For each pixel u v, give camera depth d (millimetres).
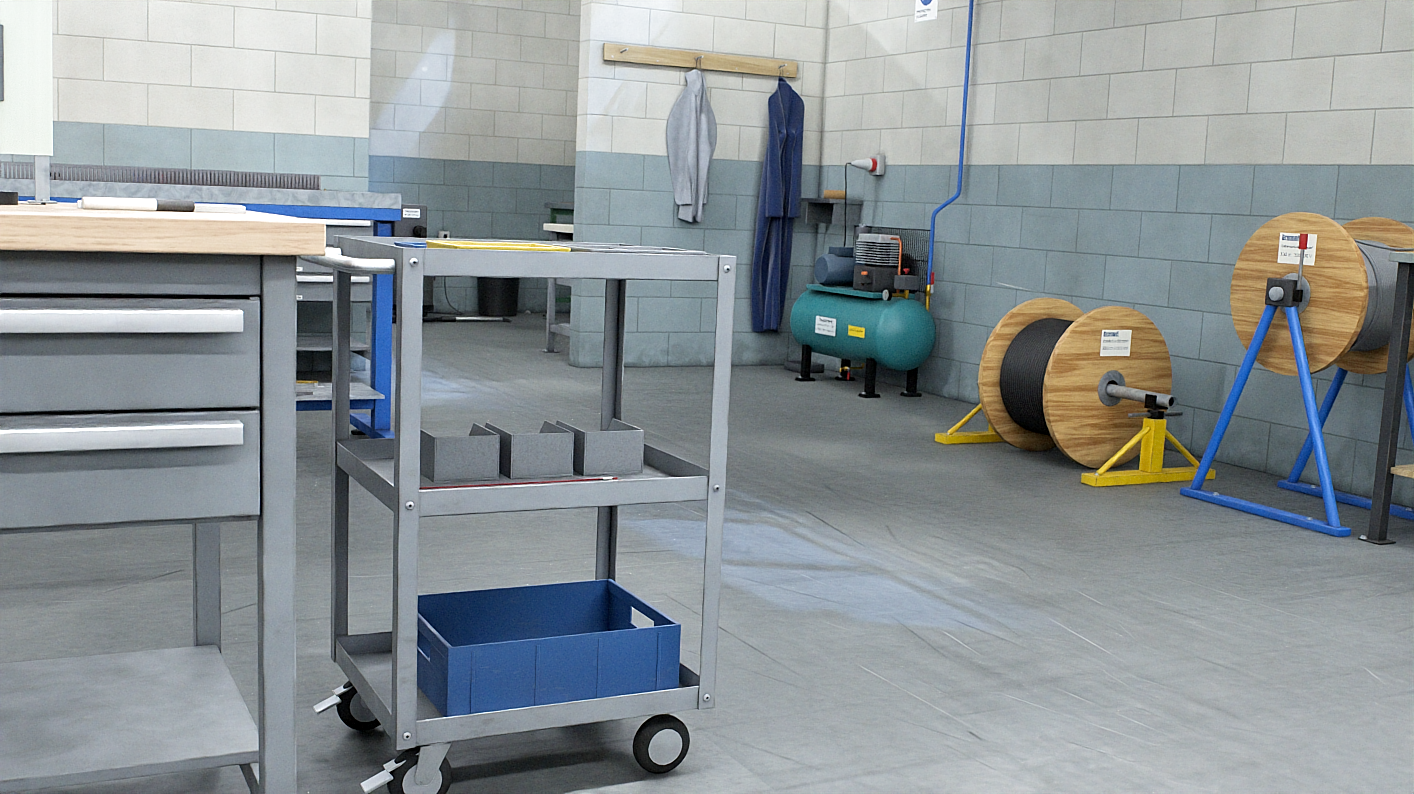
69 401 1551
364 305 7303
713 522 2259
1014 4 6778
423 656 2294
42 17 2018
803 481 4906
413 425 2012
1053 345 5411
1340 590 3725
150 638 2892
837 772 2373
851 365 8151
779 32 8160
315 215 4529
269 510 1679
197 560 2272
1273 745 2576
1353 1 5074
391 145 10764
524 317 11022
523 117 11206
